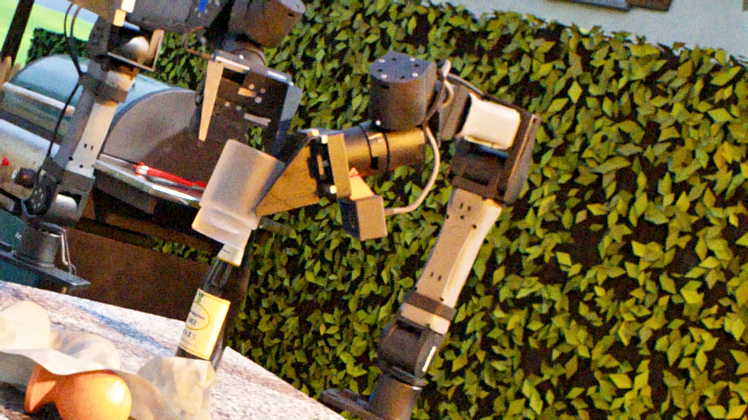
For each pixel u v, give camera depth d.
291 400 1.491
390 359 1.518
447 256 1.486
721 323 2.225
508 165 1.439
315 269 3.211
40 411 1.044
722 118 2.269
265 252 3.391
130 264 2.987
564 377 2.513
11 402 1.039
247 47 1.360
